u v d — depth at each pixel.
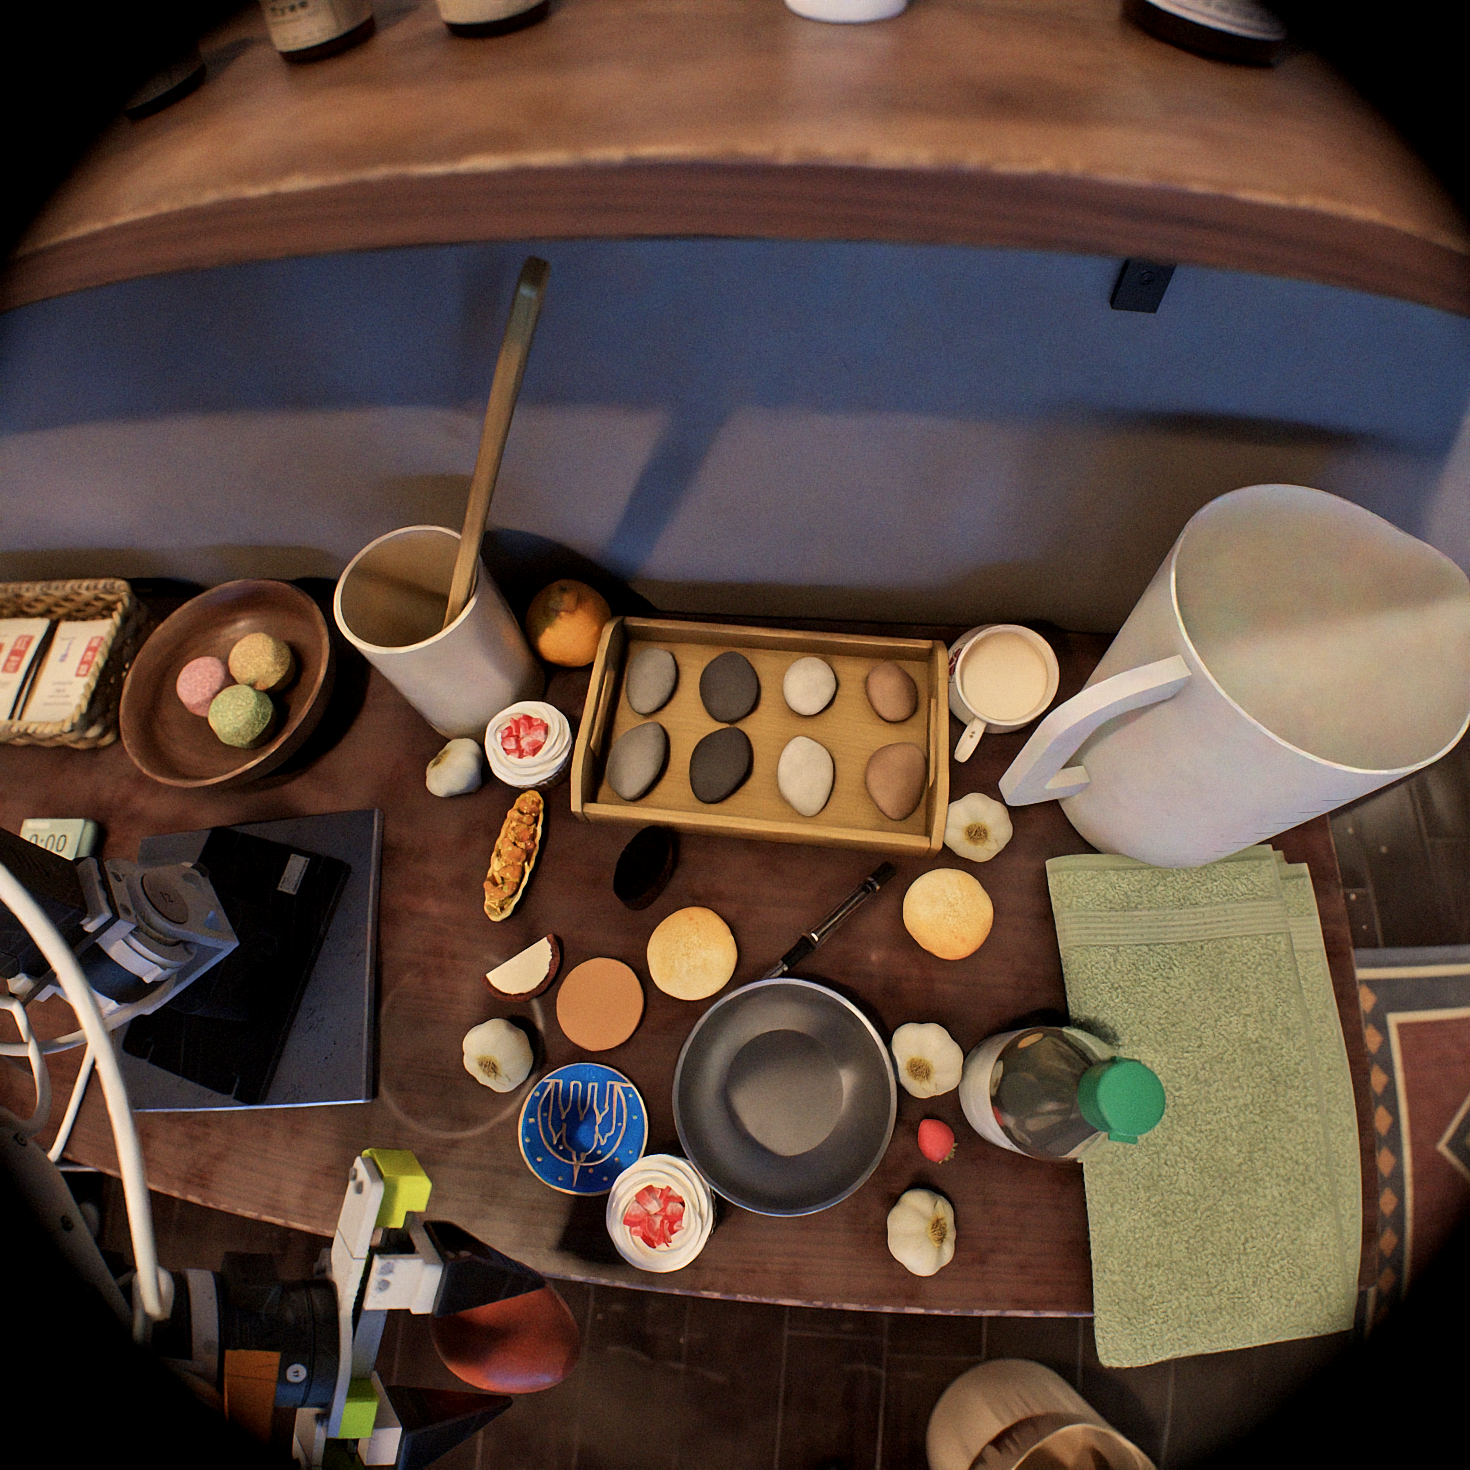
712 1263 0.453
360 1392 0.265
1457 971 1.238
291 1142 0.487
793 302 0.398
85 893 0.365
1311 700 0.495
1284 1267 0.414
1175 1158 0.449
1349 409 0.414
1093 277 0.365
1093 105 0.167
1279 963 0.494
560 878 0.563
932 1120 0.467
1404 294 0.165
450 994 0.529
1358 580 0.426
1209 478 0.482
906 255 0.367
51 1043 0.332
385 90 0.185
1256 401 0.421
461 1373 0.312
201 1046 0.495
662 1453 1.004
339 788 0.600
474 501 0.396
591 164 0.163
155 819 0.593
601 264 0.384
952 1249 0.432
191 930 0.424
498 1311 0.320
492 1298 0.306
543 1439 1.013
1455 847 1.341
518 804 0.573
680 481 0.532
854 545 0.582
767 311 0.404
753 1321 1.084
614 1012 0.511
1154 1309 0.409
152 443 0.521
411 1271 0.286
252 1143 0.487
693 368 0.443
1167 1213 0.435
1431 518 0.484
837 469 0.510
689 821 0.547
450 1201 0.471
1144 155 0.156
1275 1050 0.471
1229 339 0.386
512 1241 0.461
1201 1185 0.441
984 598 0.631
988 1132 0.434
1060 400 0.440
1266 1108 0.457
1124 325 0.388
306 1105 0.488
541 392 0.467
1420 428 0.416
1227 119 0.166
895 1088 0.449
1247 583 0.476
